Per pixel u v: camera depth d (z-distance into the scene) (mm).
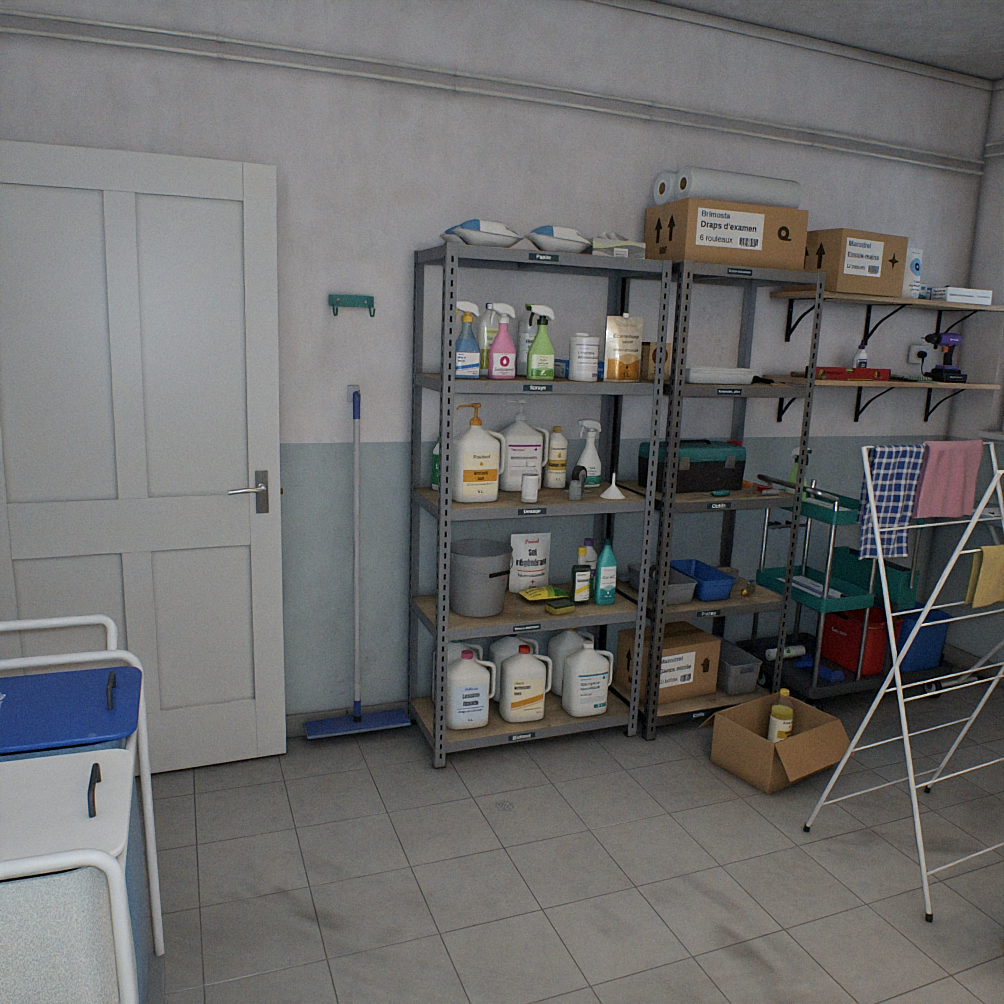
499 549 3197
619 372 3004
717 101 3313
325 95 2773
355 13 2752
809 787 2976
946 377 3776
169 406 2668
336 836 2586
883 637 3594
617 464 3484
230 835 2562
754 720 3248
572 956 2121
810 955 2147
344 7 2736
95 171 2434
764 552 3706
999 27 3151
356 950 2109
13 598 2583
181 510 2736
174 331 2628
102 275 2512
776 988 2030
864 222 3705
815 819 2775
